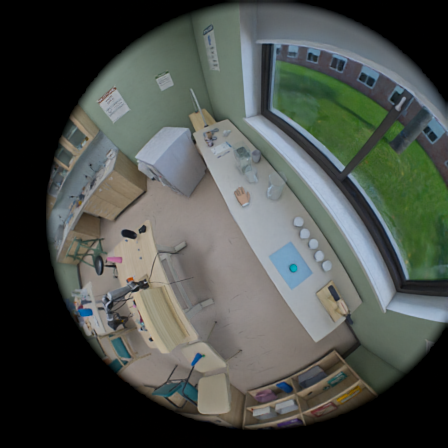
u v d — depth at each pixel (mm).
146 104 984
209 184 1904
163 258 1457
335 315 678
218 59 613
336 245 819
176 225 1671
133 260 795
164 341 416
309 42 201
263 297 1393
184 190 1666
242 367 983
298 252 860
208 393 357
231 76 694
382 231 579
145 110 1051
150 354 819
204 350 762
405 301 370
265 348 1127
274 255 852
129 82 508
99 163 988
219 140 1228
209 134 1186
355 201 668
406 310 313
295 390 592
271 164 1117
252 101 850
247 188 1022
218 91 1105
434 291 200
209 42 455
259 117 995
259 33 271
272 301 1376
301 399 442
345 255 760
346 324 1204
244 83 660
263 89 745
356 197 678
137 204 1777
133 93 691
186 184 1658
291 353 1087
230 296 1385
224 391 391
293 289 775
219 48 474
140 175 1767
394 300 459
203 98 1506
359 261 605
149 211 1735
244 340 1169
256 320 1283
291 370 957
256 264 1533
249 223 926
